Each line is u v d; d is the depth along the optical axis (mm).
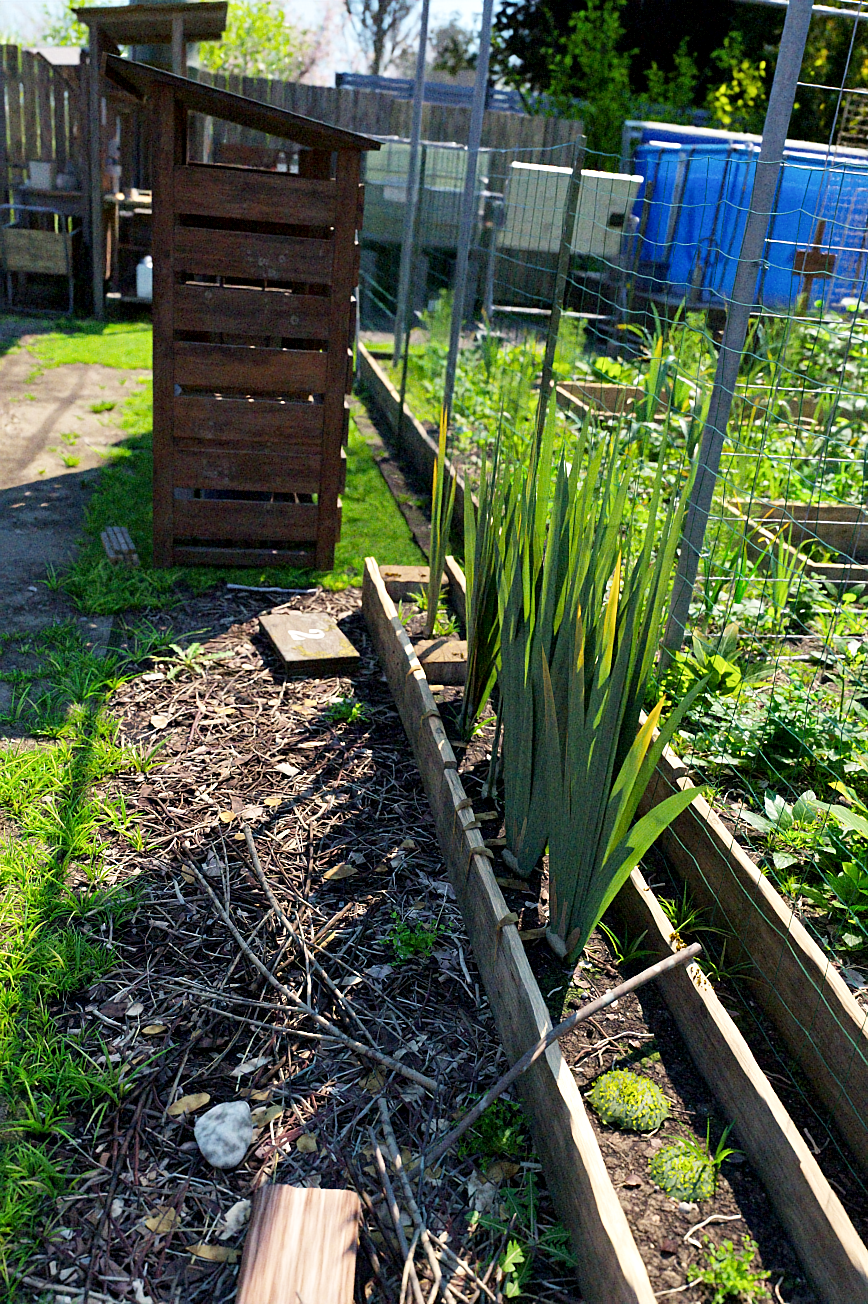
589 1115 1429
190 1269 1270
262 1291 1163
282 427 3239
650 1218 1289
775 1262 1255
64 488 4064
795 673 2334
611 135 11781
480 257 9740
